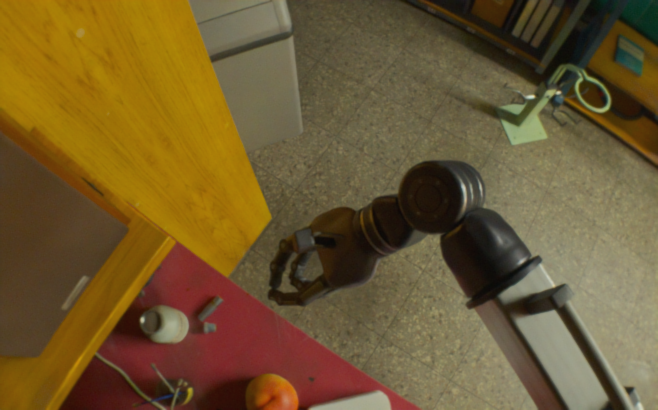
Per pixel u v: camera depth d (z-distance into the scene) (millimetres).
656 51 1620
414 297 1508
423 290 1517
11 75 396
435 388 1396
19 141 242
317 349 654
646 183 1661
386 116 1769
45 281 321
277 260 512
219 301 667
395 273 1540
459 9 1908
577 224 1597
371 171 1681
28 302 312
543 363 308
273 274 517
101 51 503
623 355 1406
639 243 1564
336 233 416
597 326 1452
